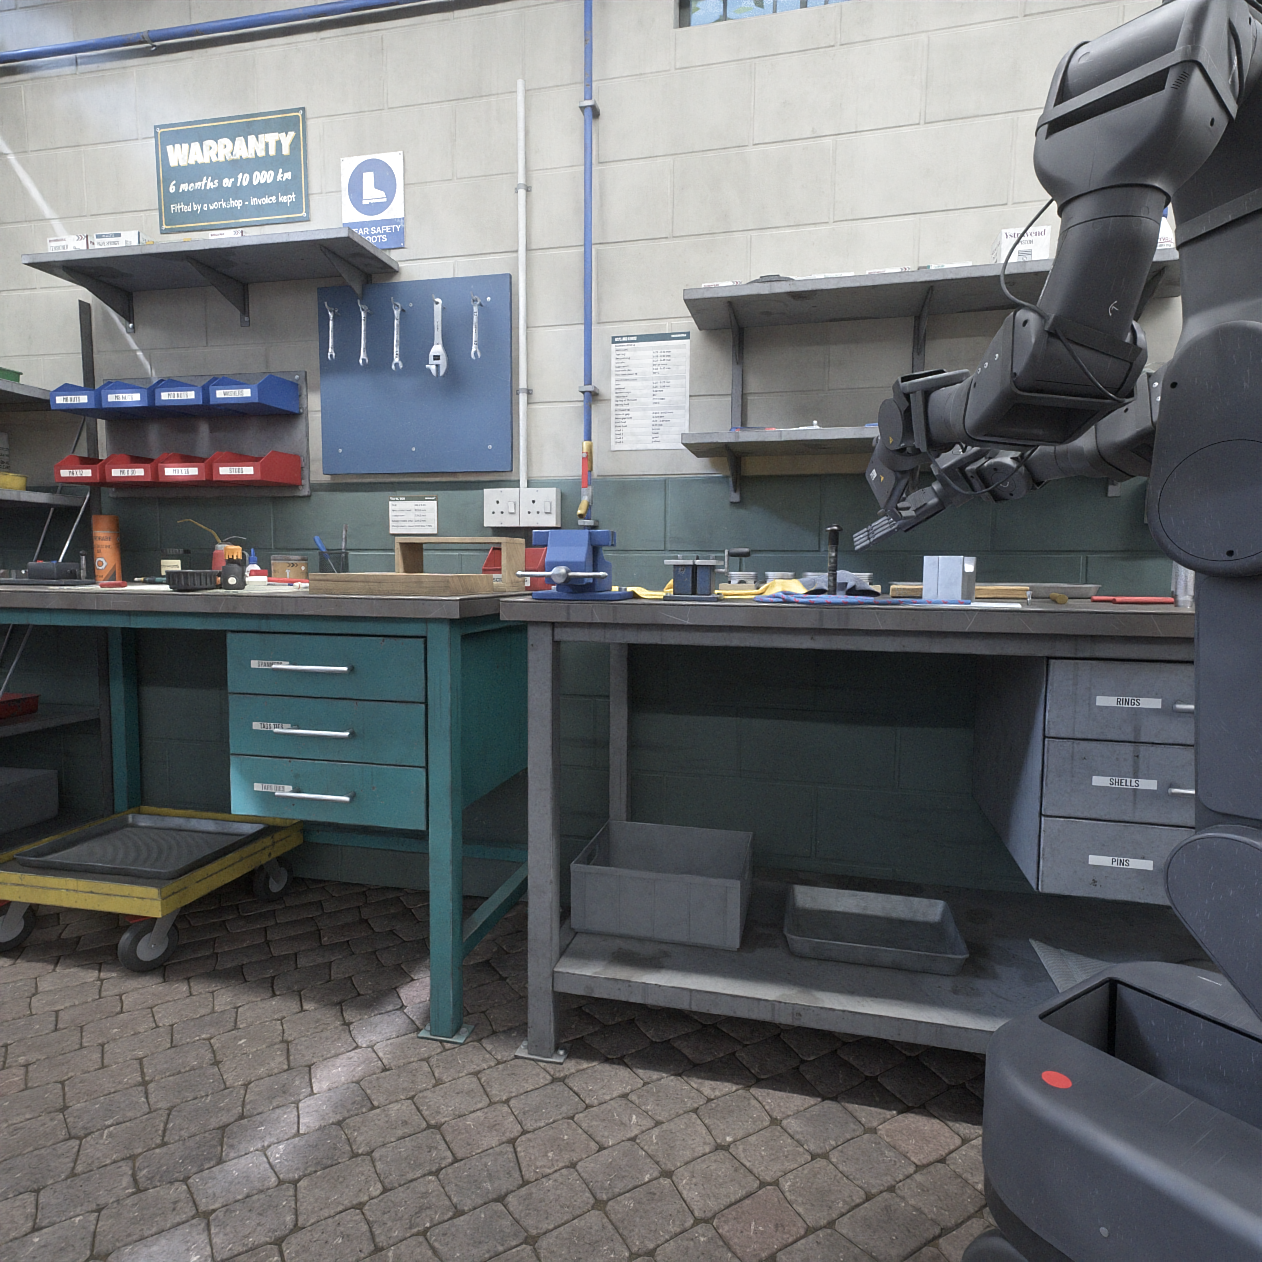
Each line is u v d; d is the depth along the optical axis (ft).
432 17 7.036
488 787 6.141
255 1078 4.922
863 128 6.284
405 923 6.996
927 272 5.494
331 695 5.297
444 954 5.239
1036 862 4.359
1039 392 2.741
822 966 5.118
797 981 4.930
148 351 7.976
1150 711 4.128
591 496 6.870
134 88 7.778
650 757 7.064
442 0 7.004
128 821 7.607
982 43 6.053
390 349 7.253
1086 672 4.183
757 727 6.820
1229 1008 3.529
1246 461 2.707
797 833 6.807
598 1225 3.841
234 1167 4.208
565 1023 5.488
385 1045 5.237
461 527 7.326
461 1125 4.503
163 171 7.757
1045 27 5.952
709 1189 4.062
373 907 7.319
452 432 7.171
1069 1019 3.595
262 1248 3.722
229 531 7.906
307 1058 5.106
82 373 8.166
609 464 6.955
